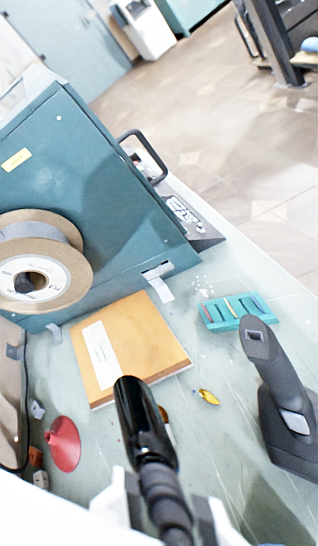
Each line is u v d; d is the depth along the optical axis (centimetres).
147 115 219.8
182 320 38.8
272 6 108.9
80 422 38.9
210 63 200.7
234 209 110.7
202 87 187.9
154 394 34.7
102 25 300.3
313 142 103.2
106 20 296.9
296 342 28.0
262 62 144.6
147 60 301.7
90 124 30.7
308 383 25.3
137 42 286.4
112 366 40.9
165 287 44.3
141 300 45.3
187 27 254.7
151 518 11.0
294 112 118.8
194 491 25.7
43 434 41.4
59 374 47.3
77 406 40.9
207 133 153.7
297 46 127.8
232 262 39.1
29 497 10.7
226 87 167.9
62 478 35.1
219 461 26.0
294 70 121.4
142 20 259.3
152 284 44.8
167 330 38.7
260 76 151.0
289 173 102.7
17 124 31.4
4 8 299.3
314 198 90.1
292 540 19.6
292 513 20.6
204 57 213.2
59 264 33.2
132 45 308.2
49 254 32.4
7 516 9.9
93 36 308.2
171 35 263.8
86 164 33.5
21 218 37.5
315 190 91.5
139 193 35.2
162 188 57.0
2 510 10.1
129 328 43.3
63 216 38.3
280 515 21.0
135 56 314.3
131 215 37.3
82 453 35.7
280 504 21.4
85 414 39.2
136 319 43.5
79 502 31.8
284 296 31.7
